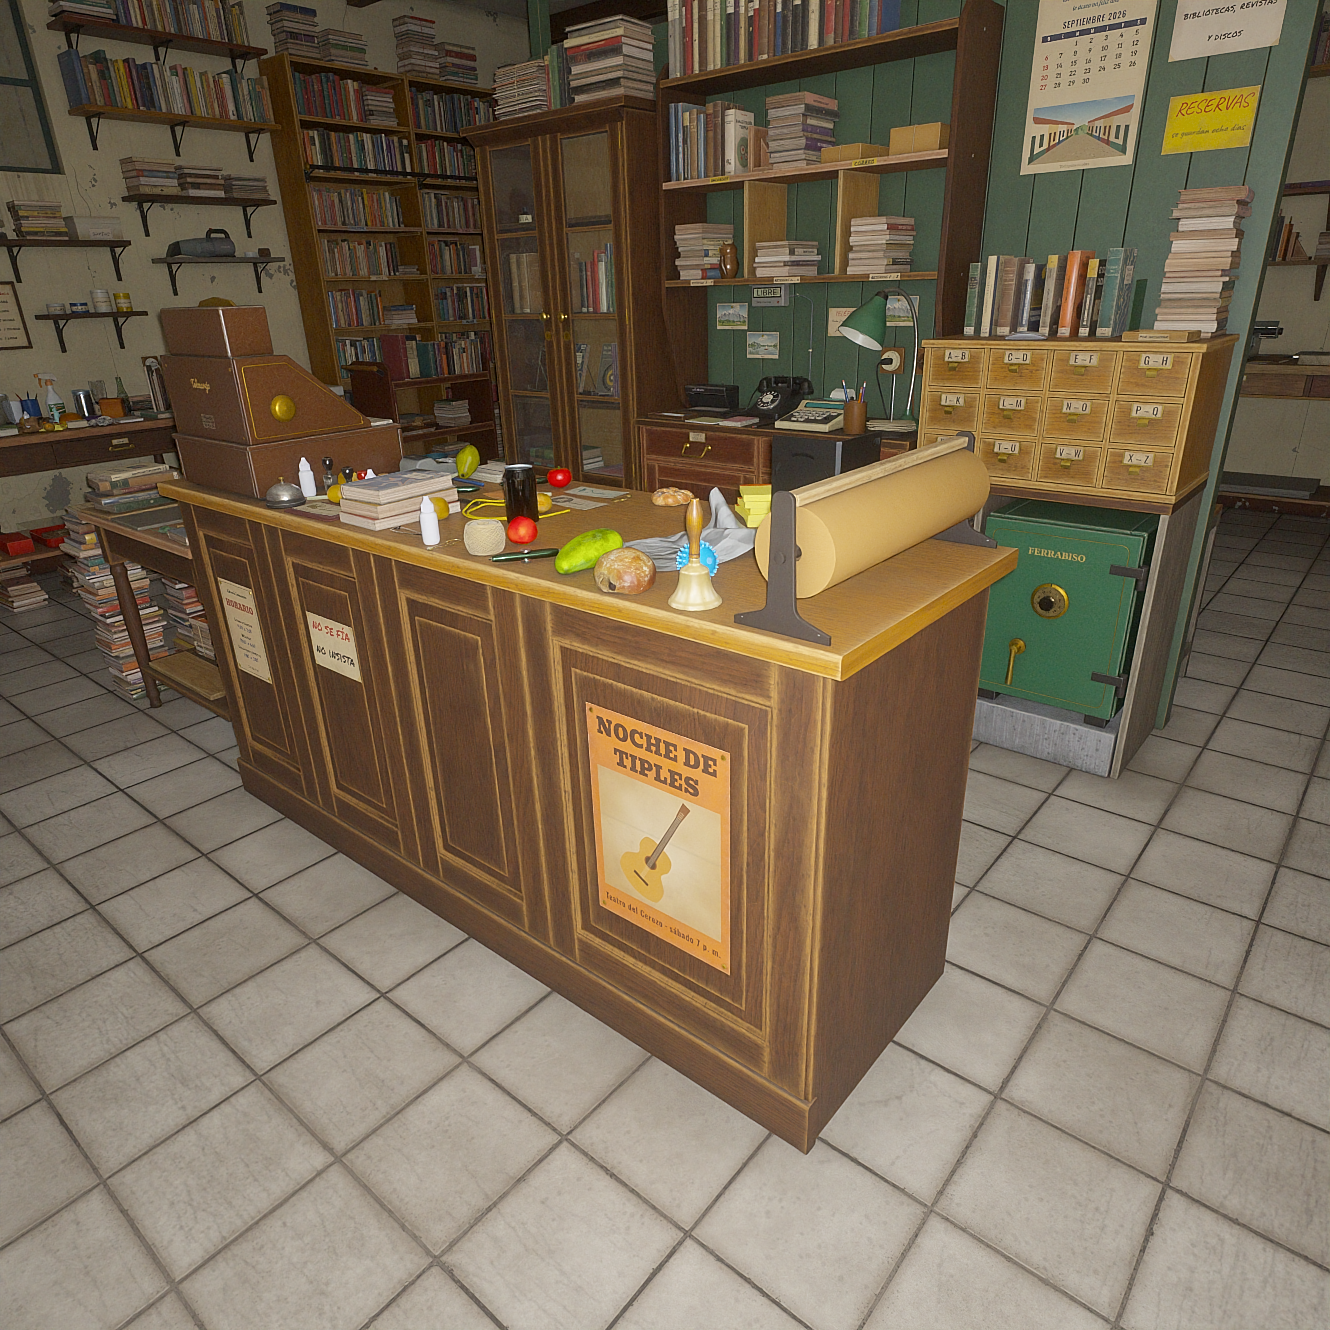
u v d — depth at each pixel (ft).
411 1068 5.782
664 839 5.072
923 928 5.827
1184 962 6.451
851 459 5.166
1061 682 8.743
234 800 8.926
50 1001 6.434
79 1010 6.344
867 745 4.459
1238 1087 5.458
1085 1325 4.254
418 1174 5.087
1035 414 8.221
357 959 6.743
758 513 5.798
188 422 7.353
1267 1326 4.226
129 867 7.925
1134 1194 4.848
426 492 6.295
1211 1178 4.920
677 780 4.840
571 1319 4.348
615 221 10.677
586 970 6.027
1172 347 7.343
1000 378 8.318
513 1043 5.947
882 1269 4.522
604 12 20.365
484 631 5.578
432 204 19.885
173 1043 6.036
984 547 5.230
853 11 8.635
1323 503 15.924
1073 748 8.918
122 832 8.450
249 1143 5.306
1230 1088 5.453
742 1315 4.342
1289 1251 4.544
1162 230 8.258
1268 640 11.910
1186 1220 4.707
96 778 9.422
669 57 10.046
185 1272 4.615
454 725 6.142
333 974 6.602
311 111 17.474
